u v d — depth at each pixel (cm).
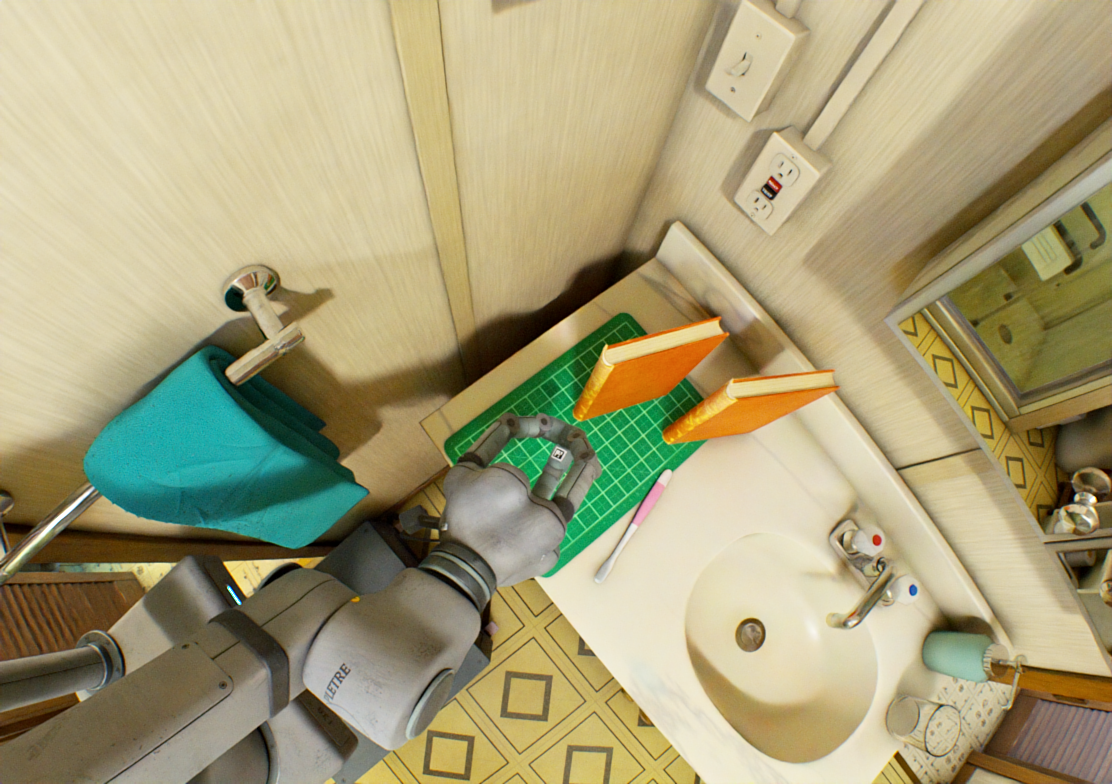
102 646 44.4
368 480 99.8
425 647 27.1
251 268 33.4
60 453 31.3
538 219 58.9
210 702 19.7
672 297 75.6
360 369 59.4
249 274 33.2
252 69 21.7
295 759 44.3
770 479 67.6
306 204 32.8
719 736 56.0
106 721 15.9
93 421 32.1
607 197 66.3
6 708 28.4
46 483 32.0
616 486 65.4
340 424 68.2
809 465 68.7
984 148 30.1
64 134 16.6
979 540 52.8
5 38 11.3
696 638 72.0
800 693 69.3
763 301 66.6
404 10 24.2
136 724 16.6
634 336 72.5
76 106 16.1
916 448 56.0
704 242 69.6
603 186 62.7
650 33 40.7
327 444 57.7
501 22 30.0
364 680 24.8
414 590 30.5
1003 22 22.7
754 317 66.2
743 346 72.3
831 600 67.9
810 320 60.8
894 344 50.8
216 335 36.5
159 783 16.6
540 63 36.1
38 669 33.6
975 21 24.4
